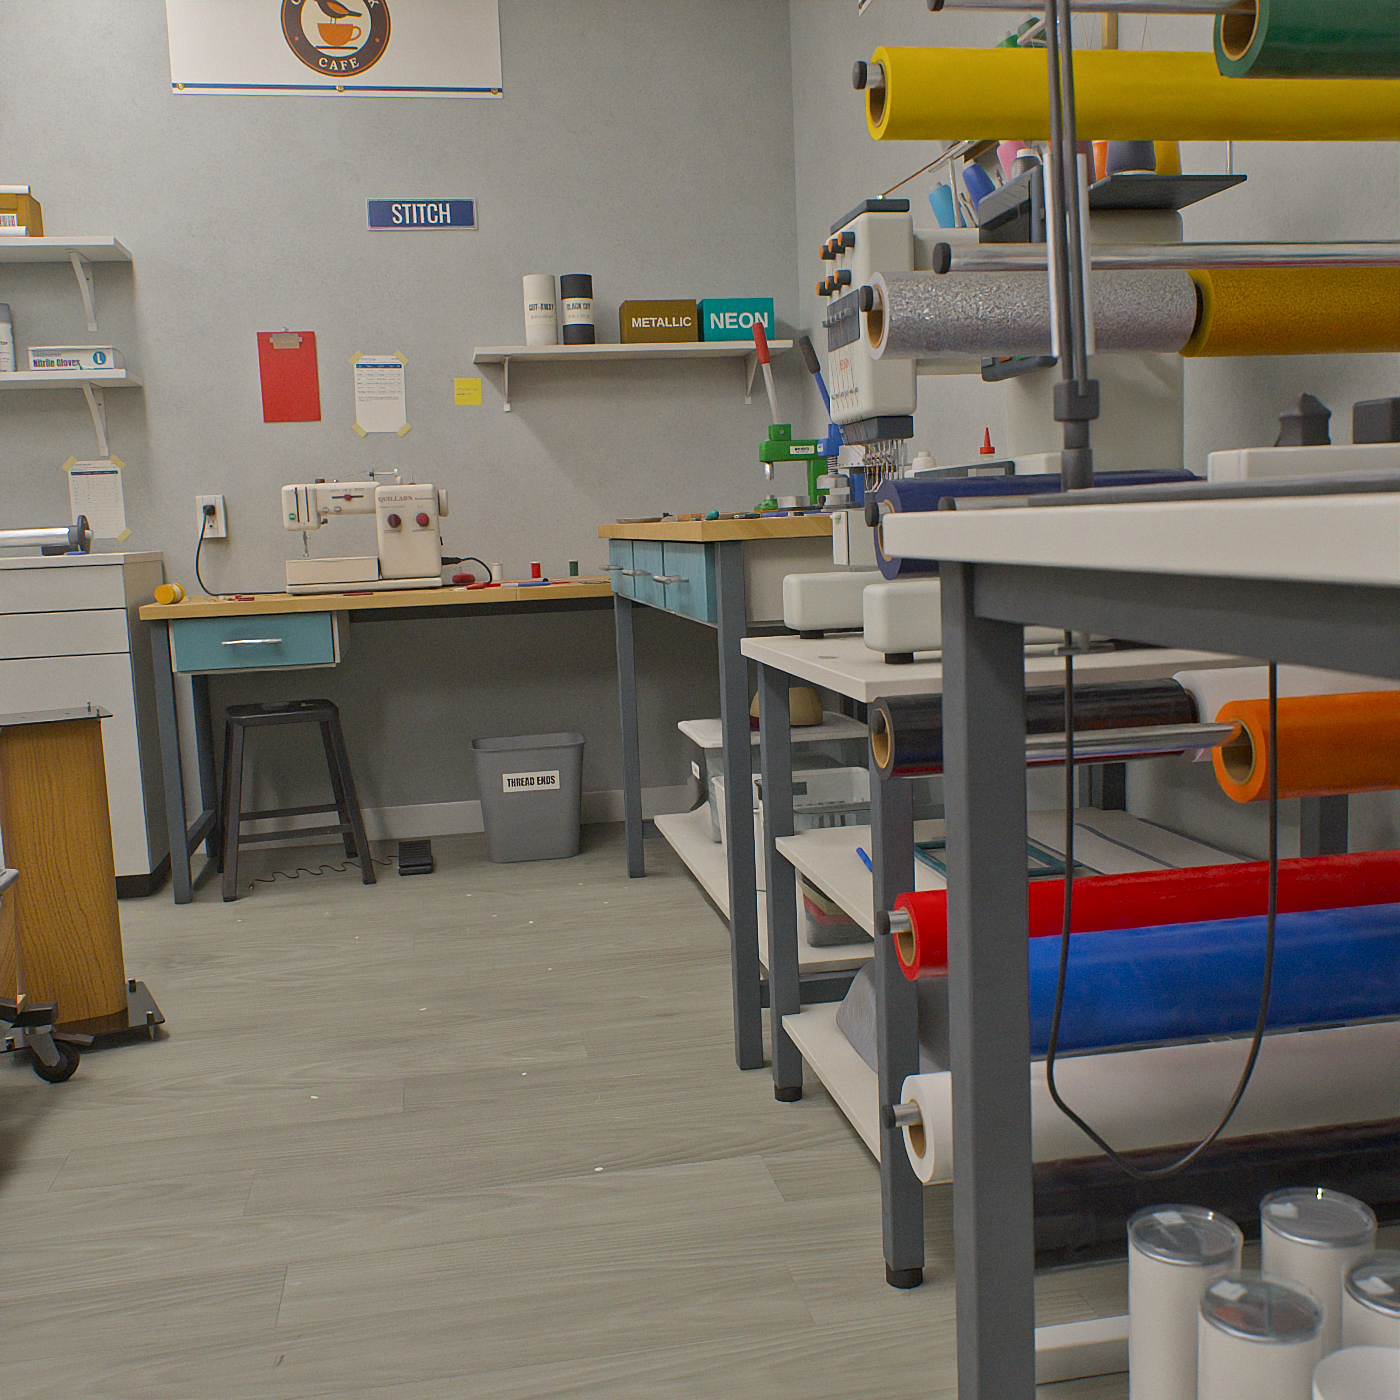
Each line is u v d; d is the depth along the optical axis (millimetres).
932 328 1364
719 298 4405
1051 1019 1222
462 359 4292
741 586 2344
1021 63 1350
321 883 3881
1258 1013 1259
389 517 3844
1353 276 1431
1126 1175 1281
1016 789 1010
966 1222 1058
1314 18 1170
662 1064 2483
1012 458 1842
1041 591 876
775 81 4360
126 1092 2460
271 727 4317
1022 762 1008
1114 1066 1507
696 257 4379
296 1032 2722
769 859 2251
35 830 2661
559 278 4315
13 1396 1591
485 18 4192
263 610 3648
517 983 2958
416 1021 2755
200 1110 2369
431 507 3879
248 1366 1630
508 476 4355
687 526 2425
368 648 4340
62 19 4000
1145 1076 1498
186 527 4210
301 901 3699
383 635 4344
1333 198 1849
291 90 4122
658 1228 1907
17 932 2678
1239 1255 992
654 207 4340
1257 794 1254
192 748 4284
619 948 3171
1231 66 1219
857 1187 1999
